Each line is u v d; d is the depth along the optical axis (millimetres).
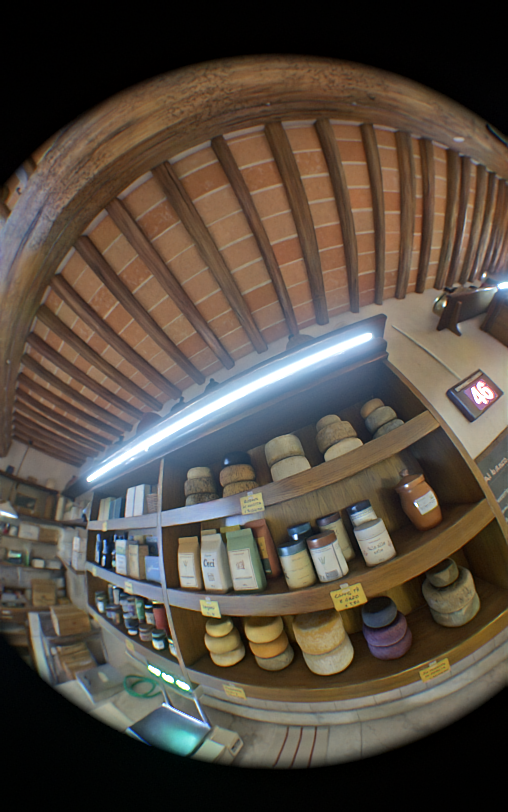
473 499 233
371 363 512
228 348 1175
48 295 316
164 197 315
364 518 400
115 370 918
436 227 540
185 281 712
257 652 190
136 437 786
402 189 359
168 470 622
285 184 393
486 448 366
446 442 321
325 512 524
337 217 577
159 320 827
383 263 799
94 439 1285
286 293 892
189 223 443
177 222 444
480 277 837
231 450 734
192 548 426
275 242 673
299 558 322
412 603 235
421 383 647
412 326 857
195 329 924
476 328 643
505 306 370
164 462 620
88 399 980
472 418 438
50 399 710
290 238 666
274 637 229
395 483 485
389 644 123
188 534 542
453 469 307
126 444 800
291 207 509
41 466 1016
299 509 560
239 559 362
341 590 227
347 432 485
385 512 448
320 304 1013
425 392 617
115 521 527
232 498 435
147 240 439
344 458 394
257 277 823
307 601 232
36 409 703
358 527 353
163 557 380
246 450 777
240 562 355
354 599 205
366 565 281
